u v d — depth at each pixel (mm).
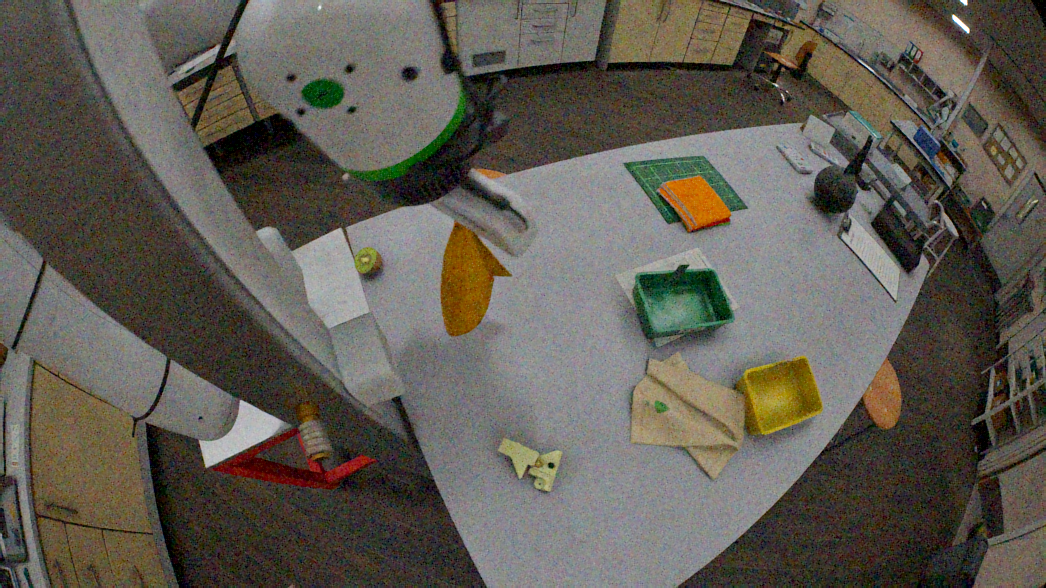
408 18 132
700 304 690
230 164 2064
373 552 1067
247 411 574
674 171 899
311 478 906
